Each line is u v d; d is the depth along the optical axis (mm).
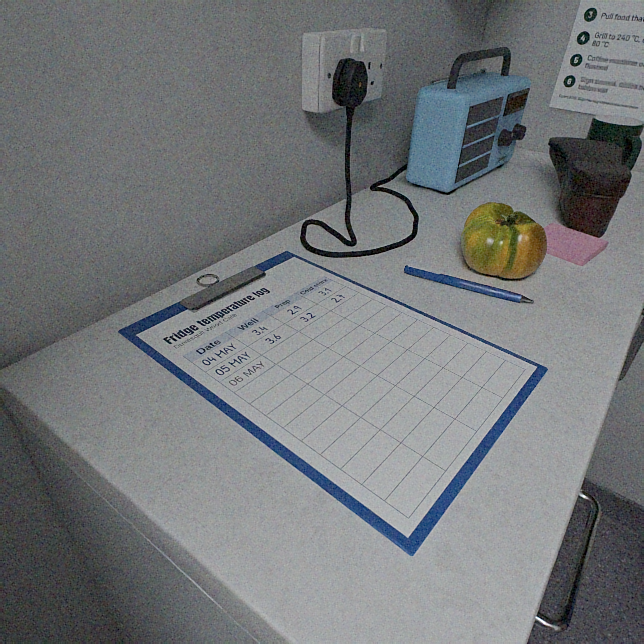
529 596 263
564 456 343
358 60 607
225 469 325
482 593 264
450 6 813
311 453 333
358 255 578
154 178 469
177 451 336
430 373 406
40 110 366
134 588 437
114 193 441
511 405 379
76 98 383
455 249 606
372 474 321
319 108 586
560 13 872
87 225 431
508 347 445
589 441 355
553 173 870
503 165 899
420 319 471
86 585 611
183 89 459
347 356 421
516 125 830
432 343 440
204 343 429
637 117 871
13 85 345
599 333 468
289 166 628
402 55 749
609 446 1207
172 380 394
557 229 643
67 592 588
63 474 395
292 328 452
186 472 322
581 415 377
